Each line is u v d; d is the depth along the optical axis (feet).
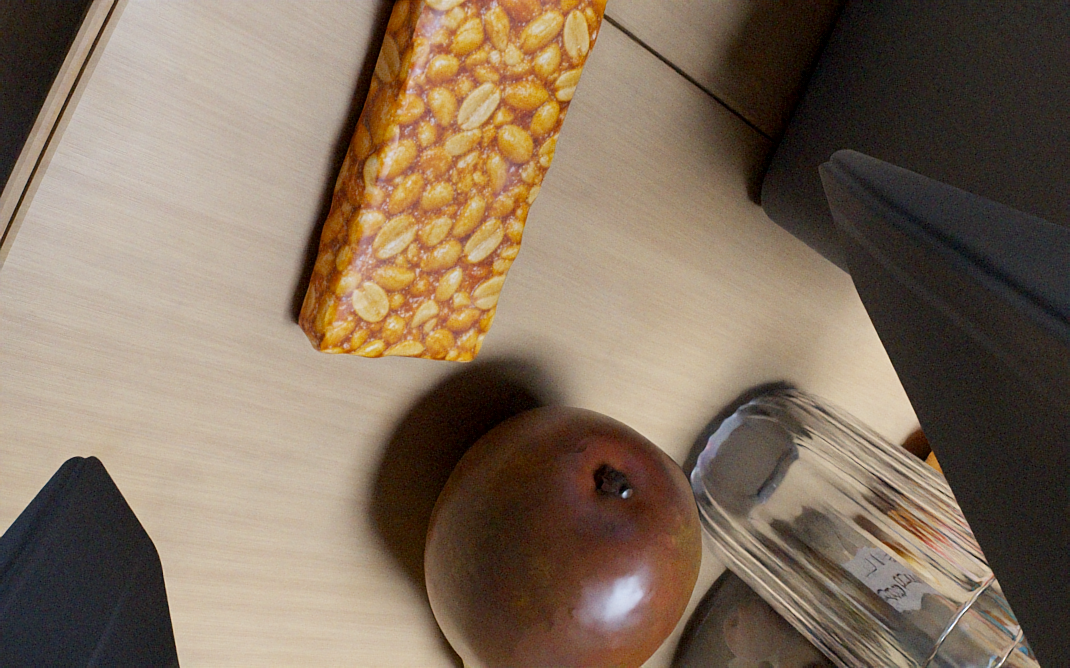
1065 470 0.181
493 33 0.686
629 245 0.924
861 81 0.897
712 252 0.994
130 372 0.700
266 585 0.862
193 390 0.736
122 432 0.717
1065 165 0.749
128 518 0.297
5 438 0.666
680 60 0.858
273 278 0.732
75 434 0.696
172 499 0.768
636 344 0.992
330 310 0.720
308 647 0.927
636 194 0.900
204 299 0.708
